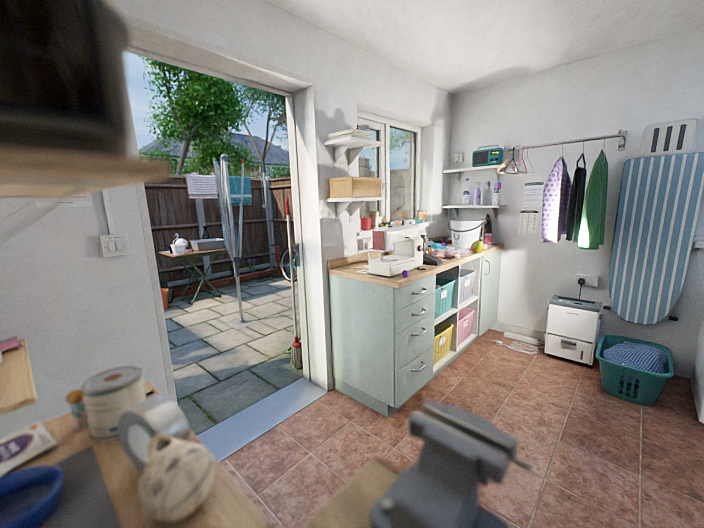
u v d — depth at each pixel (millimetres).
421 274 1913
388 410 1968
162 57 1457
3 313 1057
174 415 582
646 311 2362
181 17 1335
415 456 1679
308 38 1807
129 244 1284
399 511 423
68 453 653
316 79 1880
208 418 2027
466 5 1690
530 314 2972
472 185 3138
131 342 1329
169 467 484
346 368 2158
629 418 1933
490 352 2765
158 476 477
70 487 571
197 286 4886
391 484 532
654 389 1985
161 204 4801
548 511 1382
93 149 315
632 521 1341
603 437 1787
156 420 560
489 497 1447
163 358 1427
